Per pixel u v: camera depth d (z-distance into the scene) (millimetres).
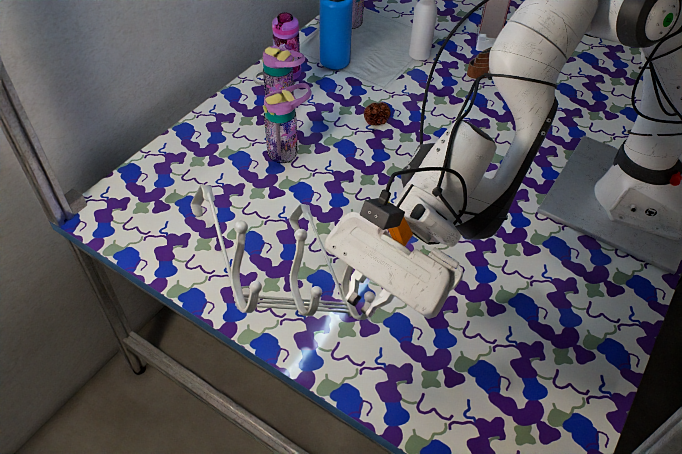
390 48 1830
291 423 1819
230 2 1667
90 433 1784
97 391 1868
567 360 1172
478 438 1069
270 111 1378
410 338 1194
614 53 1844
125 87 1480
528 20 909
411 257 879
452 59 1803
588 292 1276
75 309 1687
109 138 1510
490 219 960
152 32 1475
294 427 1811
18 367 1597
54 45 1262
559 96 1701
